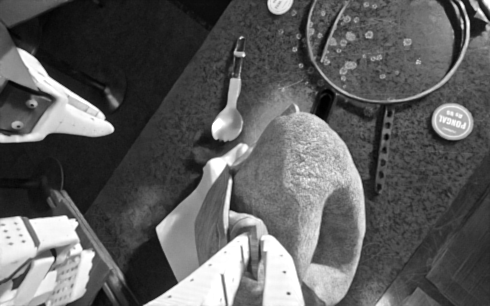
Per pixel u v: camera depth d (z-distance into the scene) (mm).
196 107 307
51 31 2181
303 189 148
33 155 1931
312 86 264
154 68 1694
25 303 246
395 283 325
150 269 284
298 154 154
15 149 2020
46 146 1902
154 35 1756
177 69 1625
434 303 304
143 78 1709
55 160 1805
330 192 155
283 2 293
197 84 314
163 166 306
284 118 174
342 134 244
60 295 267
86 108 205
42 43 2190
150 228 295
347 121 245
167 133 314
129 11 1894
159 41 1728
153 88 1661
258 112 278
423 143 220
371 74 246
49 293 270
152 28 1776
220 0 1615
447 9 235
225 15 321
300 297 65
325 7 277
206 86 309
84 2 2105
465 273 298
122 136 1668
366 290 212
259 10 305
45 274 251
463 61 222
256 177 175
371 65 248
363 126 239
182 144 303
